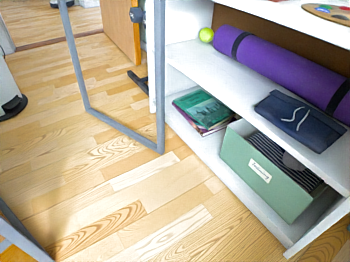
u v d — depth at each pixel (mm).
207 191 803
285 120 534
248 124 802
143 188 804
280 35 736
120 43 1659
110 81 1355
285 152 698
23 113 1102
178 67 789
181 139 999
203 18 955
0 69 983
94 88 1293
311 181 670
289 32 704
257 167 661
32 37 1959
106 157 906
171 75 1052
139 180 829
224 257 629
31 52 1693
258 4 425
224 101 647
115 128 1031
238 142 698
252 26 820
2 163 854
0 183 783
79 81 991
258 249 646
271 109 572
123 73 1434
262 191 678
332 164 461
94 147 944
